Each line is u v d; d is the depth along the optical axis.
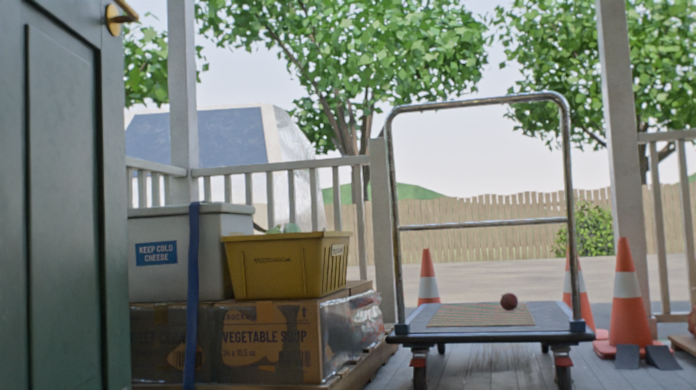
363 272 2.969
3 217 0.833
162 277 1.874
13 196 0.860
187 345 1.772
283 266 1.745
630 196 2.674
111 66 1.236
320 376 1.695
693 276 2.632
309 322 1.709
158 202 2.931
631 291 2.453
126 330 1.246
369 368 2.190
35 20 0.967
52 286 0.969
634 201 2.669
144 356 1.821
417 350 1.947
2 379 0.811
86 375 1.070
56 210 0.994
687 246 2.645
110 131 1.216
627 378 2.074
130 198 2.706
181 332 1.796
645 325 2.433
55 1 1.011
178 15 3.240
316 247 1.722
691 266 2.636
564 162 1.831
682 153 2.671
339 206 3.017
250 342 1.745
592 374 2.158
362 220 2.985
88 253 1.103
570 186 1.832
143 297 1.883
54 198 0.989
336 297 1.919
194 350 1.763
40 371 0.919
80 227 1.077
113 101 1.238
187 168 3.175
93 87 1.174
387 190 2.935
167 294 1.867
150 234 1.891
